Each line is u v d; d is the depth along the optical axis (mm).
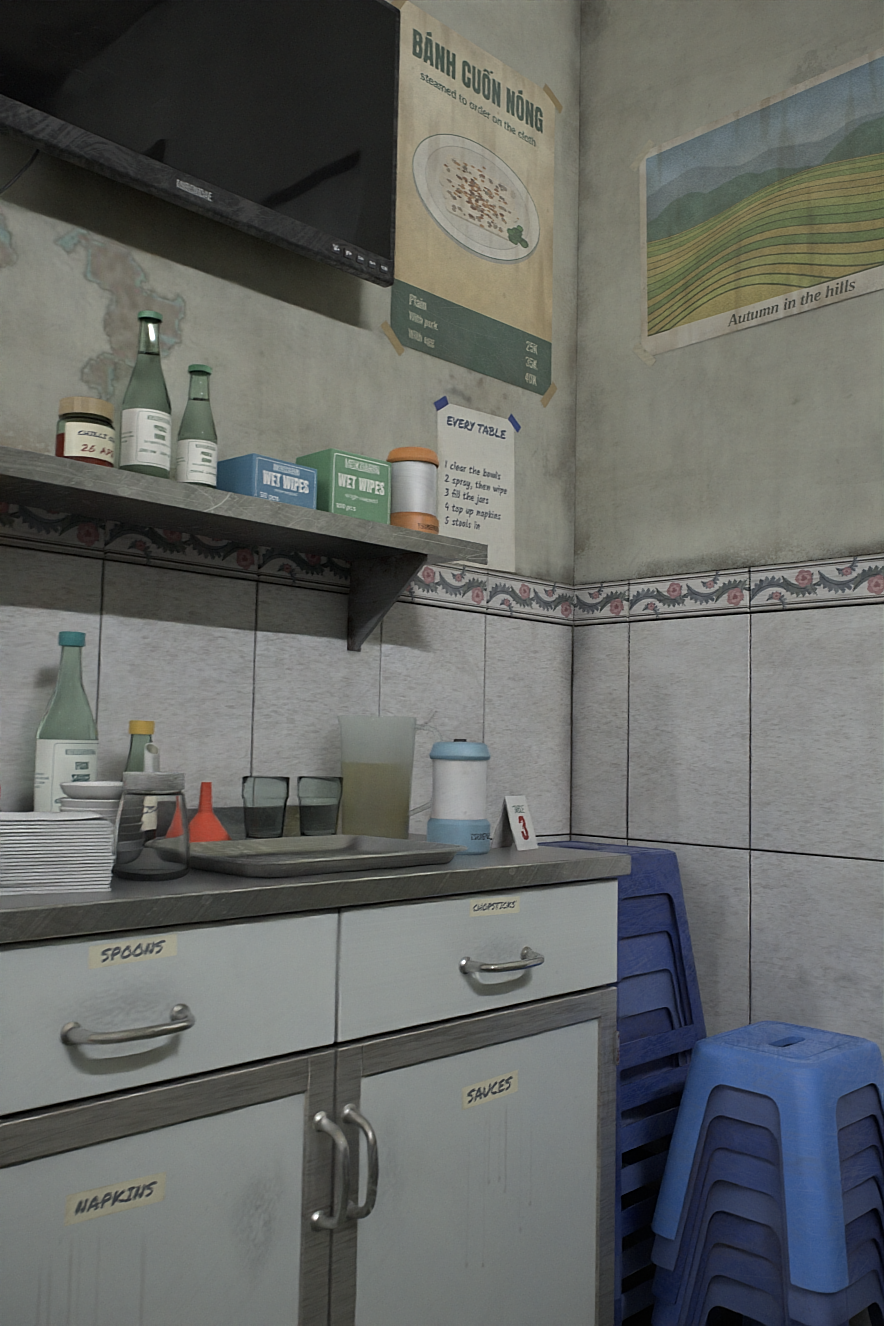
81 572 1510
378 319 1903
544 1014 1462
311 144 1676
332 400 1826
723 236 2058
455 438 2022
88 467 1299
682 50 2150
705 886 2000
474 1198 1369
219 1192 1118
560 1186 1481
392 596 1762
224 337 1684
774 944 1903
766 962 1911
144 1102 1058
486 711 2057
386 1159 1272
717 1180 1592
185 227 1643
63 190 1511
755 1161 1553
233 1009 1130
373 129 1765
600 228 2259
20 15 1365
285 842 1492
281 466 1569
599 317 2246
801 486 1922
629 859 1581
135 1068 1052
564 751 2209
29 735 1452
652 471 2135
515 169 2163
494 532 2086
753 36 2044
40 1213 990
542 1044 1466
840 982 1820
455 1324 1339
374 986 1261
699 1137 1603
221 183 1561
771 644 1943
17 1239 975
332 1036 1217
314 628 1784
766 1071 1550
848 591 1850
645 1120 1753
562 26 2286
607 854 1576
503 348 2120
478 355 2071
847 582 1852
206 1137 1110
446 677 1987
